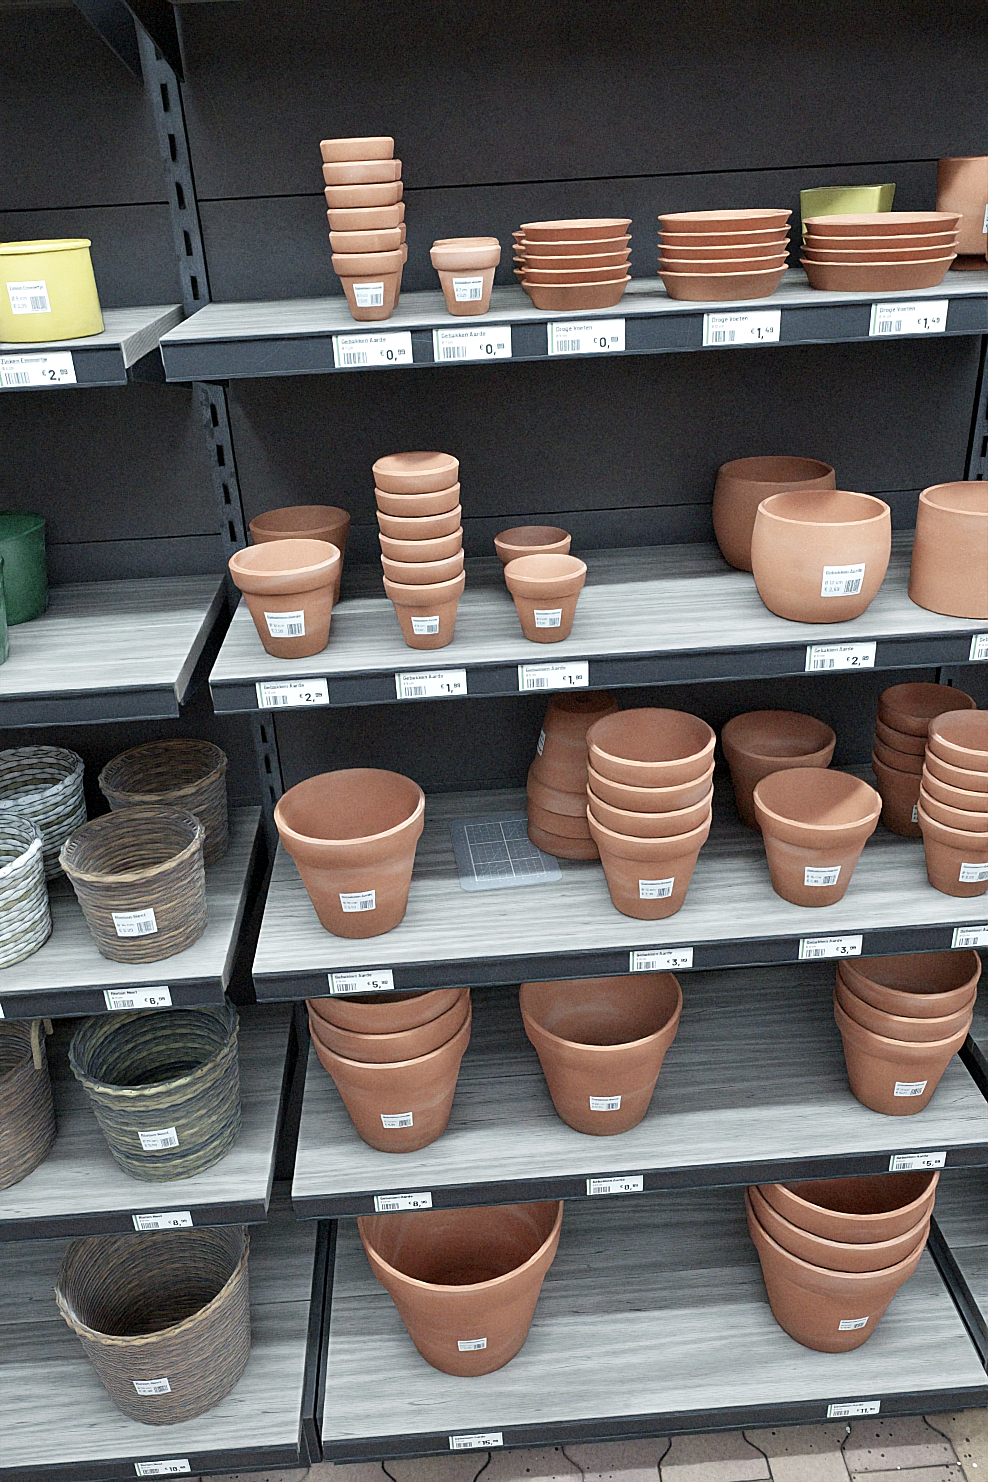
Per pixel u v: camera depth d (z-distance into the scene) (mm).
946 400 1510
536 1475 1729
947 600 1278
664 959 1377
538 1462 1746
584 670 1244
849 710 1710
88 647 1329
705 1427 1666
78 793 1558
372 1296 1844
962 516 1232
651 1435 1754
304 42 1290
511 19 1291
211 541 1542
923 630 1252
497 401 1479
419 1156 1577
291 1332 1794
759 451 1527
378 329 1110
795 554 1238
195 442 1482
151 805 1449
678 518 1563
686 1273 1854
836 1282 1579
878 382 1495
